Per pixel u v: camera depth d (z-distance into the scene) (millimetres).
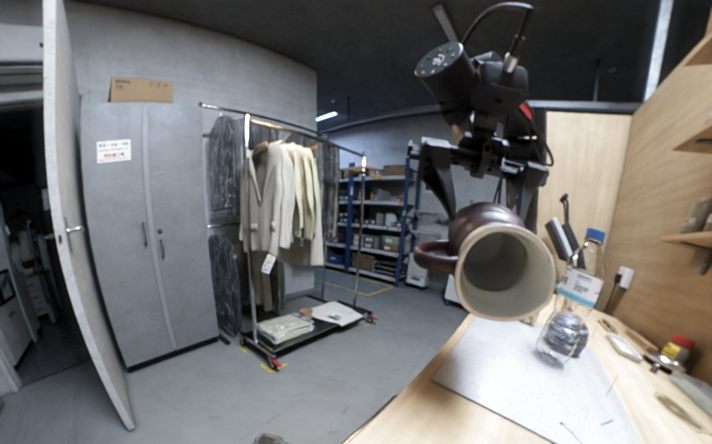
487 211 140
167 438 1049
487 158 160
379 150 3285
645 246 320
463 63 113
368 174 1624
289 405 1300
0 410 950
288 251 1711
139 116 881
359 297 3004
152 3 602
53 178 491
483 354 266
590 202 629
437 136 2487
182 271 1489
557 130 602
